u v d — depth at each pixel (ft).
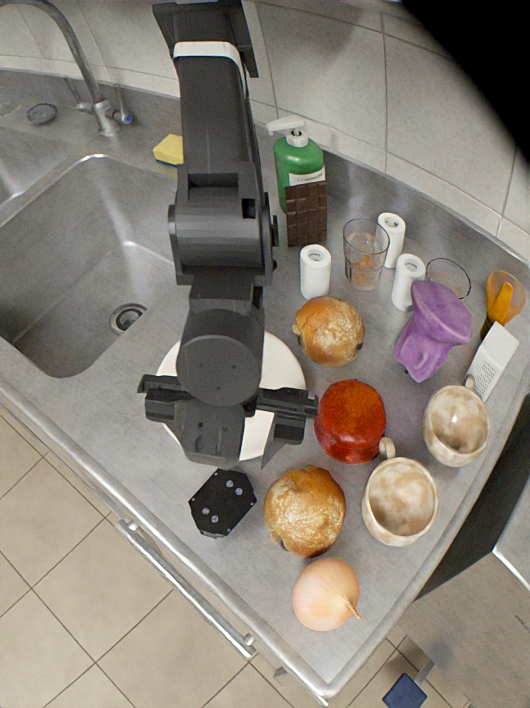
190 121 1.094
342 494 1.643
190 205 1.080
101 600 4.880
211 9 1.041
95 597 4.917
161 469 2.132
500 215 1.351
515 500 1.434
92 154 3.177
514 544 1.339
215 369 1.132
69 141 3.346
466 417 1.528
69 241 3.585
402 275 1.723
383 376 1.833
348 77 1.557
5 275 3.472
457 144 1.311
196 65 1.081
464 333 1.364
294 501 1.653
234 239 1.055
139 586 4.781
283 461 1.915
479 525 1.895
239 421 1.250
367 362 1.889
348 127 1.818
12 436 6.066
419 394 1.726
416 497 1.551
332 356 1.873
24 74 3.564
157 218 3.265
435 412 1.616
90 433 2.340
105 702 4.445
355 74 1.508
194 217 1.078
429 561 1.481
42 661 4.861
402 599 1.485
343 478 1.774
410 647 3.394
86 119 3.401
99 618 4.814
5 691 4.876
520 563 1.295
